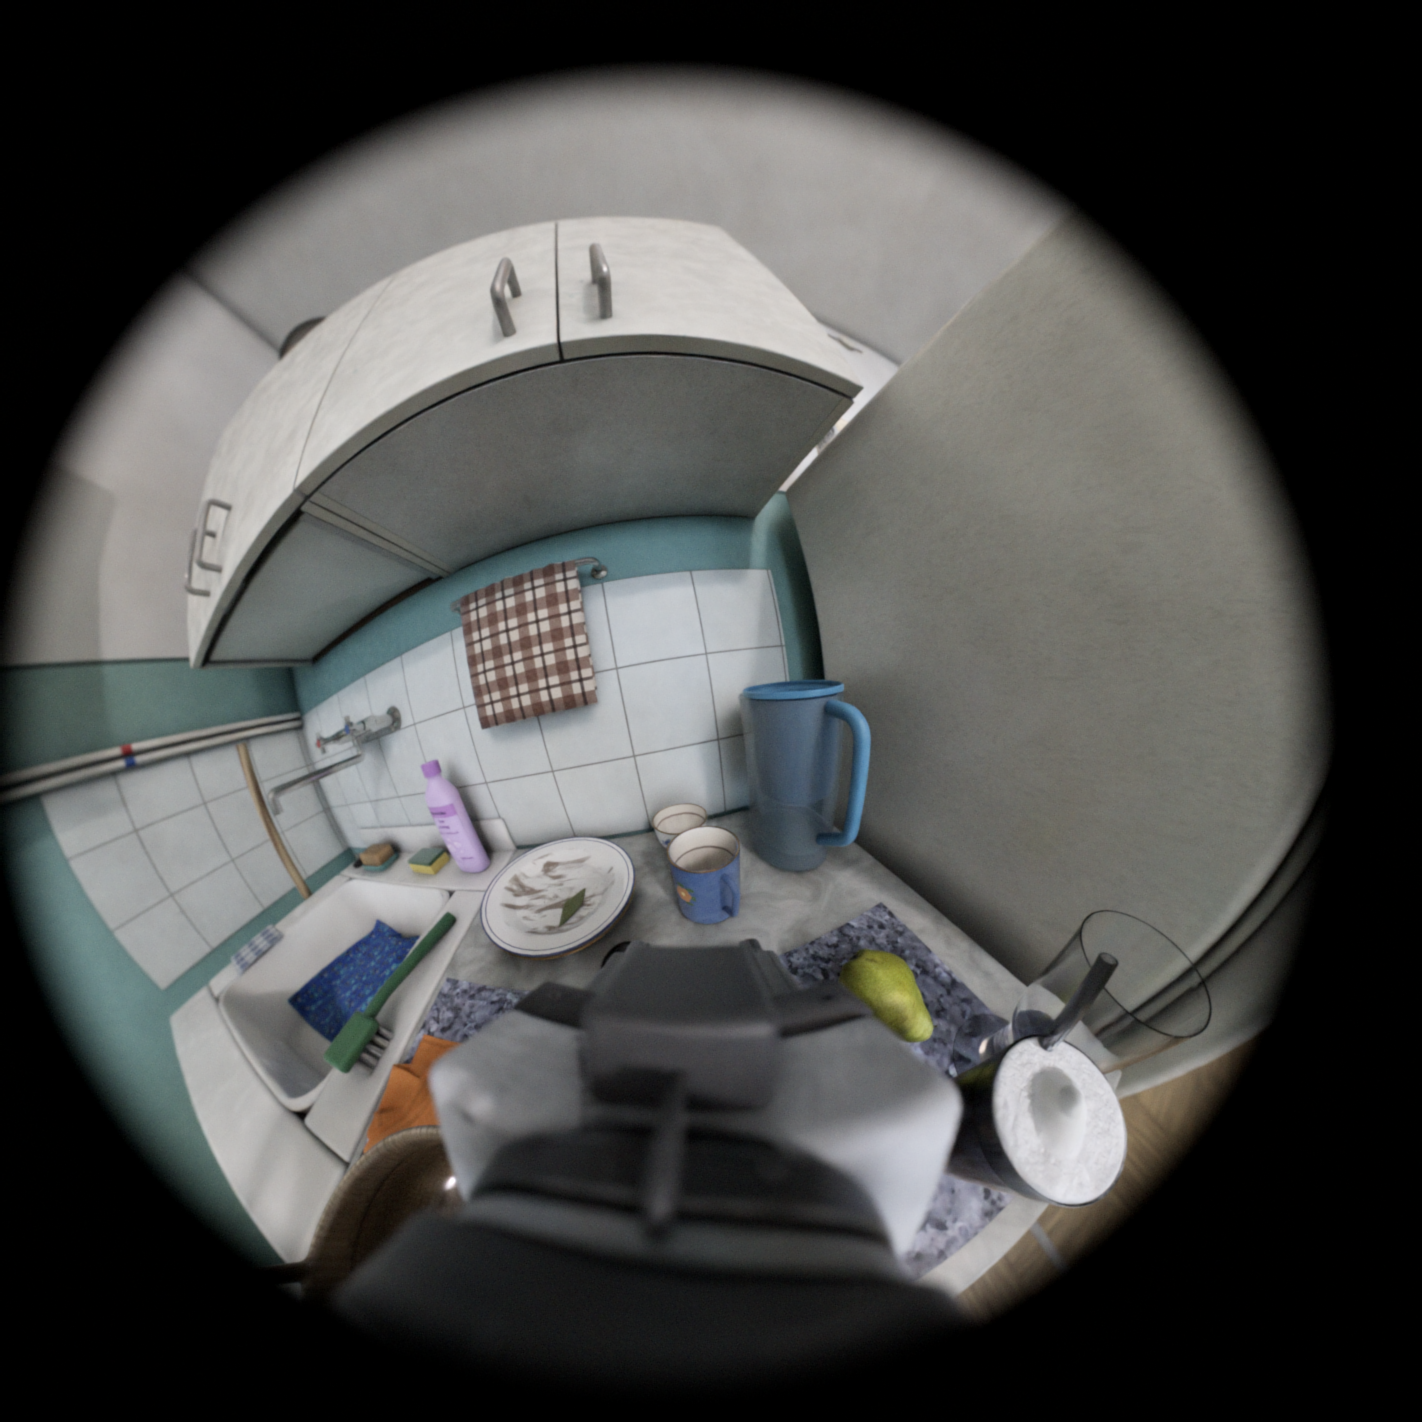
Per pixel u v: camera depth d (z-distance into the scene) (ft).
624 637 1.256
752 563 1.236
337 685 1.014
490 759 1.309
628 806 1.463
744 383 0.302
